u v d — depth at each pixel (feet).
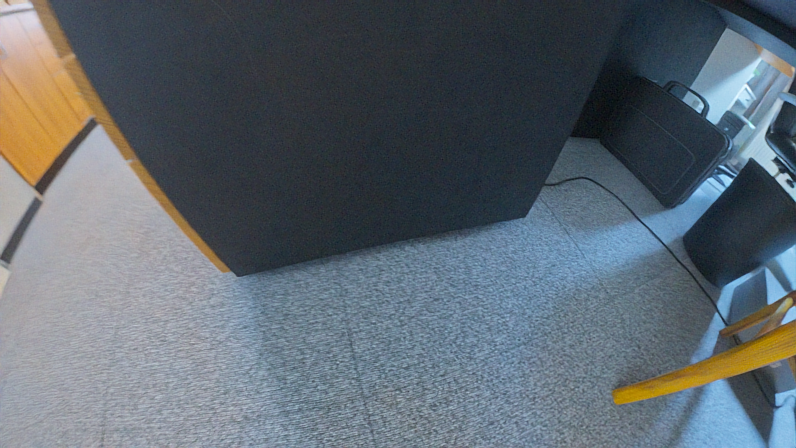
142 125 0.450
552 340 1.244
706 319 1.388
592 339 1.259
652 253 1.724
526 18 0.584
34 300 0.820
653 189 2.266
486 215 1.451
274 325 1.152
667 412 1.001
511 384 1.103
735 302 1.470
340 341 1.152
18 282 0.826
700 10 1.273
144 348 0.936
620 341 1.258
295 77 0.571
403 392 1.051
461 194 1.233
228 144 0.641
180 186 0.663
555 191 1.993
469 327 1.256
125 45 0.278
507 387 1.094
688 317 1.387
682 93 2.377
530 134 1.023
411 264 1.438
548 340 1.243
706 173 1.684
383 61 0.620
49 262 1.035
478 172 1.139
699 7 1.244
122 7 0.212
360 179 0.966
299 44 0.501
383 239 1.334
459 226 1.458
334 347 1.132
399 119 0.804
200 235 0.863
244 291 1.231
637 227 1.889
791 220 0.814
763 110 3.257
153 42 0.316
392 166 0.966
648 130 2.080
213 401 0.889
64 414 0.563
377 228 1.246
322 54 0.547
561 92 0.861
